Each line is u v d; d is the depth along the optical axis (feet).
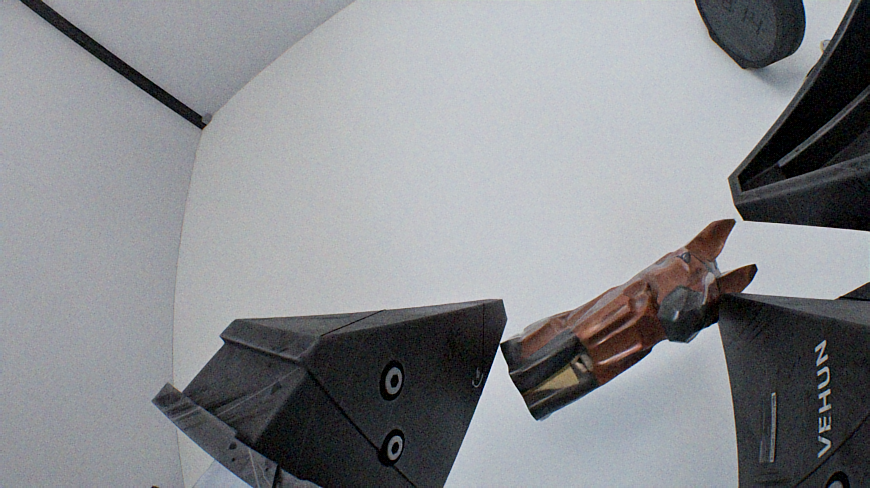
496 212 0.966
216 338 1.342
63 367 0.892
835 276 0.461
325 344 0.169
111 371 1.121
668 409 0.595
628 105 0.891
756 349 0.192
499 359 0.817
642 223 0.771
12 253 0.801
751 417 0.176
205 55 1.914
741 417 0.196
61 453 0.683
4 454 0.409
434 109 1.222
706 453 0.509
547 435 0.696
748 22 0.595
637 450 0.591
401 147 1.223
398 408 0.220
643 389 0.639
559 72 1.040
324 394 0.166
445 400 0.279
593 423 0.661
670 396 0.604
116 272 1.358
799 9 0.424
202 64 1.960
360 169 1.277
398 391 0.220
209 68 2.007
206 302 1.469
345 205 1.243
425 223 1.059
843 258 0.456
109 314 1.236
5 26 0.706
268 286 1.286
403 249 1.061
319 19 1.990
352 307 1.068
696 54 0.829
